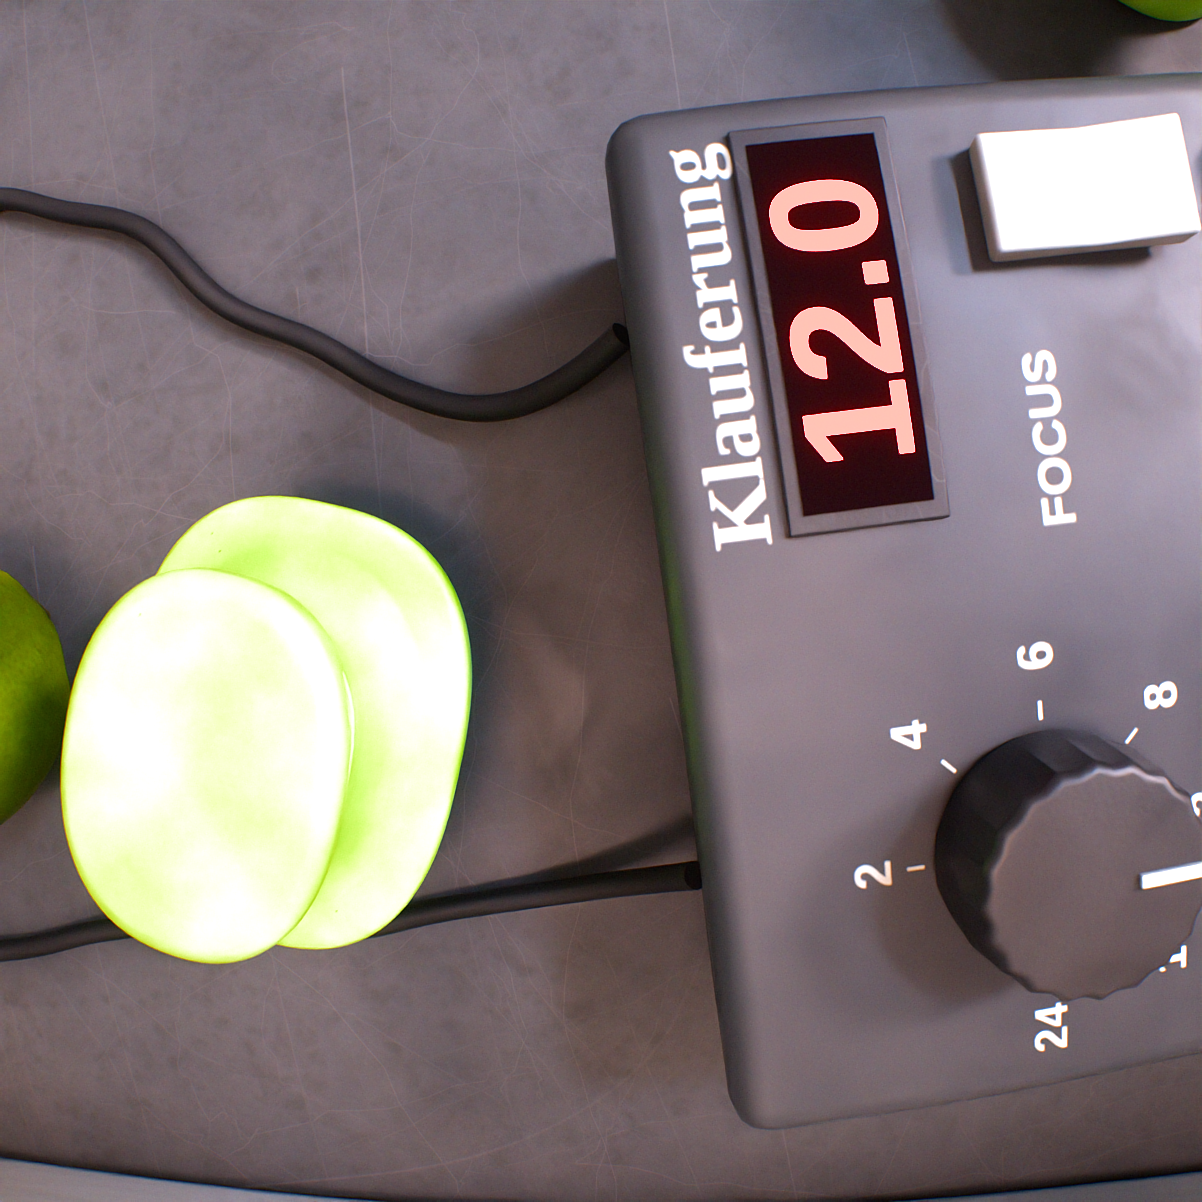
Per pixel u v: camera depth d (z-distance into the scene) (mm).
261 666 135
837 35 190
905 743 136
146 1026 219
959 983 139
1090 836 116
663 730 205
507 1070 214
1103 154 121
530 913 210
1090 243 124
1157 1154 206
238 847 137
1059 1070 139
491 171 197
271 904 138
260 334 200
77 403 207
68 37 200
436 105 197
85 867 139
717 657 137
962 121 128
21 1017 222
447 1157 217
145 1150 222
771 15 191
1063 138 122
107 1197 210
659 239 133
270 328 197
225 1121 220
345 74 197
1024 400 131
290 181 200
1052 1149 207
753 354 133
